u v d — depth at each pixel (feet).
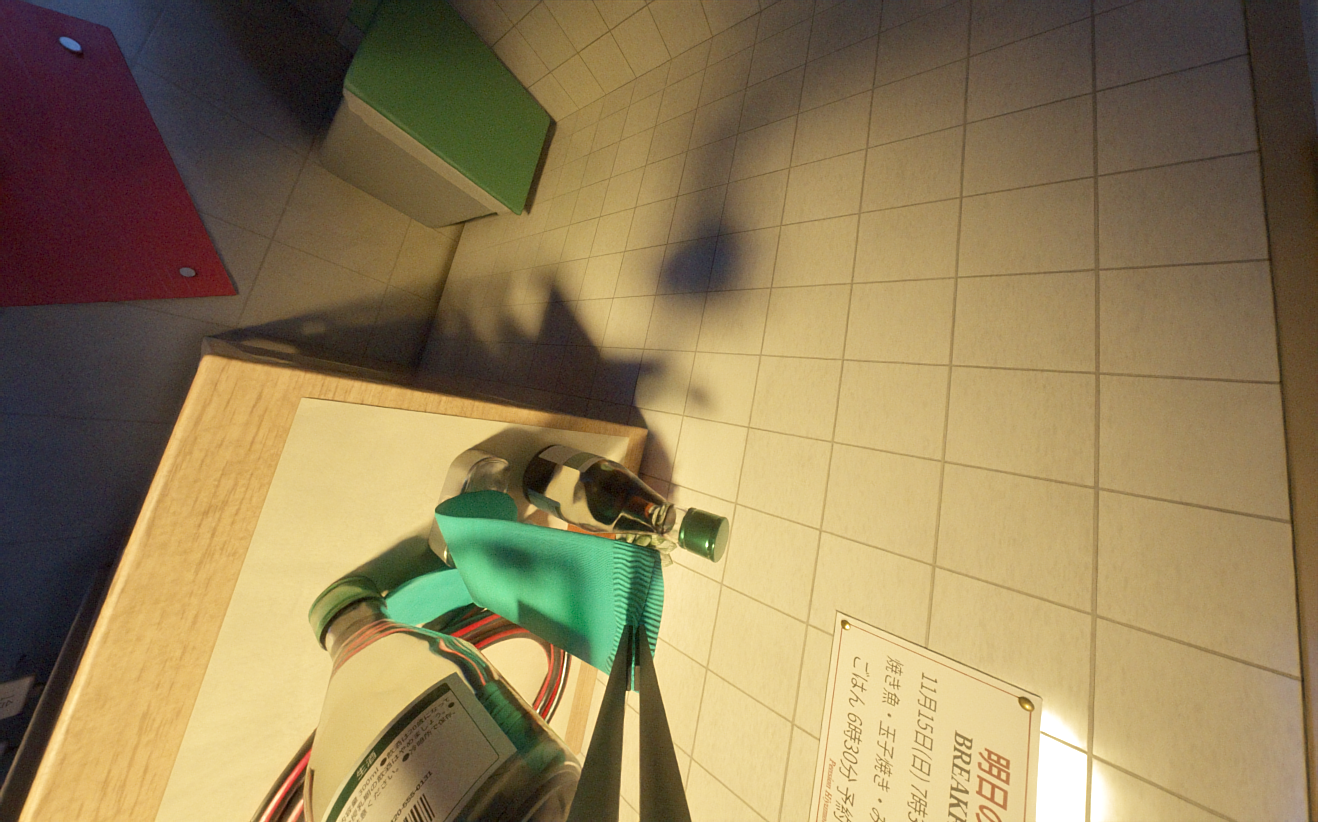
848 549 1.066
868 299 1.209
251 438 0.525
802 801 0.975
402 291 3.088
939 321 1.076
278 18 2.270
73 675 1.160
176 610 0.476
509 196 2.420
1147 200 0.879
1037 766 0.759
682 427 1.505
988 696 0.826
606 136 2.416
